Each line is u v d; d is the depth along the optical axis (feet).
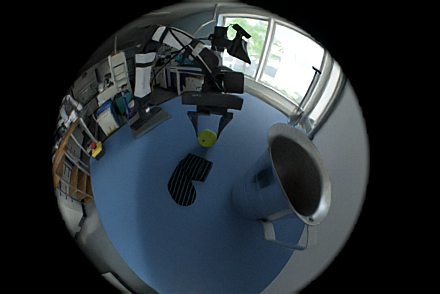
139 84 0.782
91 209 1.818
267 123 1.740
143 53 0.408
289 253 0.521
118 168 0.912
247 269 0.490
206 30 2.838
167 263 0.485
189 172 0.983
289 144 0.566
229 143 1.295
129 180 0.867
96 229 1.398
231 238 0.700
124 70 4.102
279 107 4.828
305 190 0.489
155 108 1.502
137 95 0.902
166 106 1.703
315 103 2.771
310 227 0.175
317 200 0.314
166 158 1.078
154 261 0.463
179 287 0.309
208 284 0.380
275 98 4.739
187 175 0.966
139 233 0.598
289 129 0.501
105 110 2.941
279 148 0.626
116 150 1.045
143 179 0.906
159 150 1.126
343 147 0.470
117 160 0.966
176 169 0.979
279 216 0.375
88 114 5.736
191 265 0.514
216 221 0.785
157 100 6.963
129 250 0.444
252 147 1.308
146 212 0.734
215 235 0.711
